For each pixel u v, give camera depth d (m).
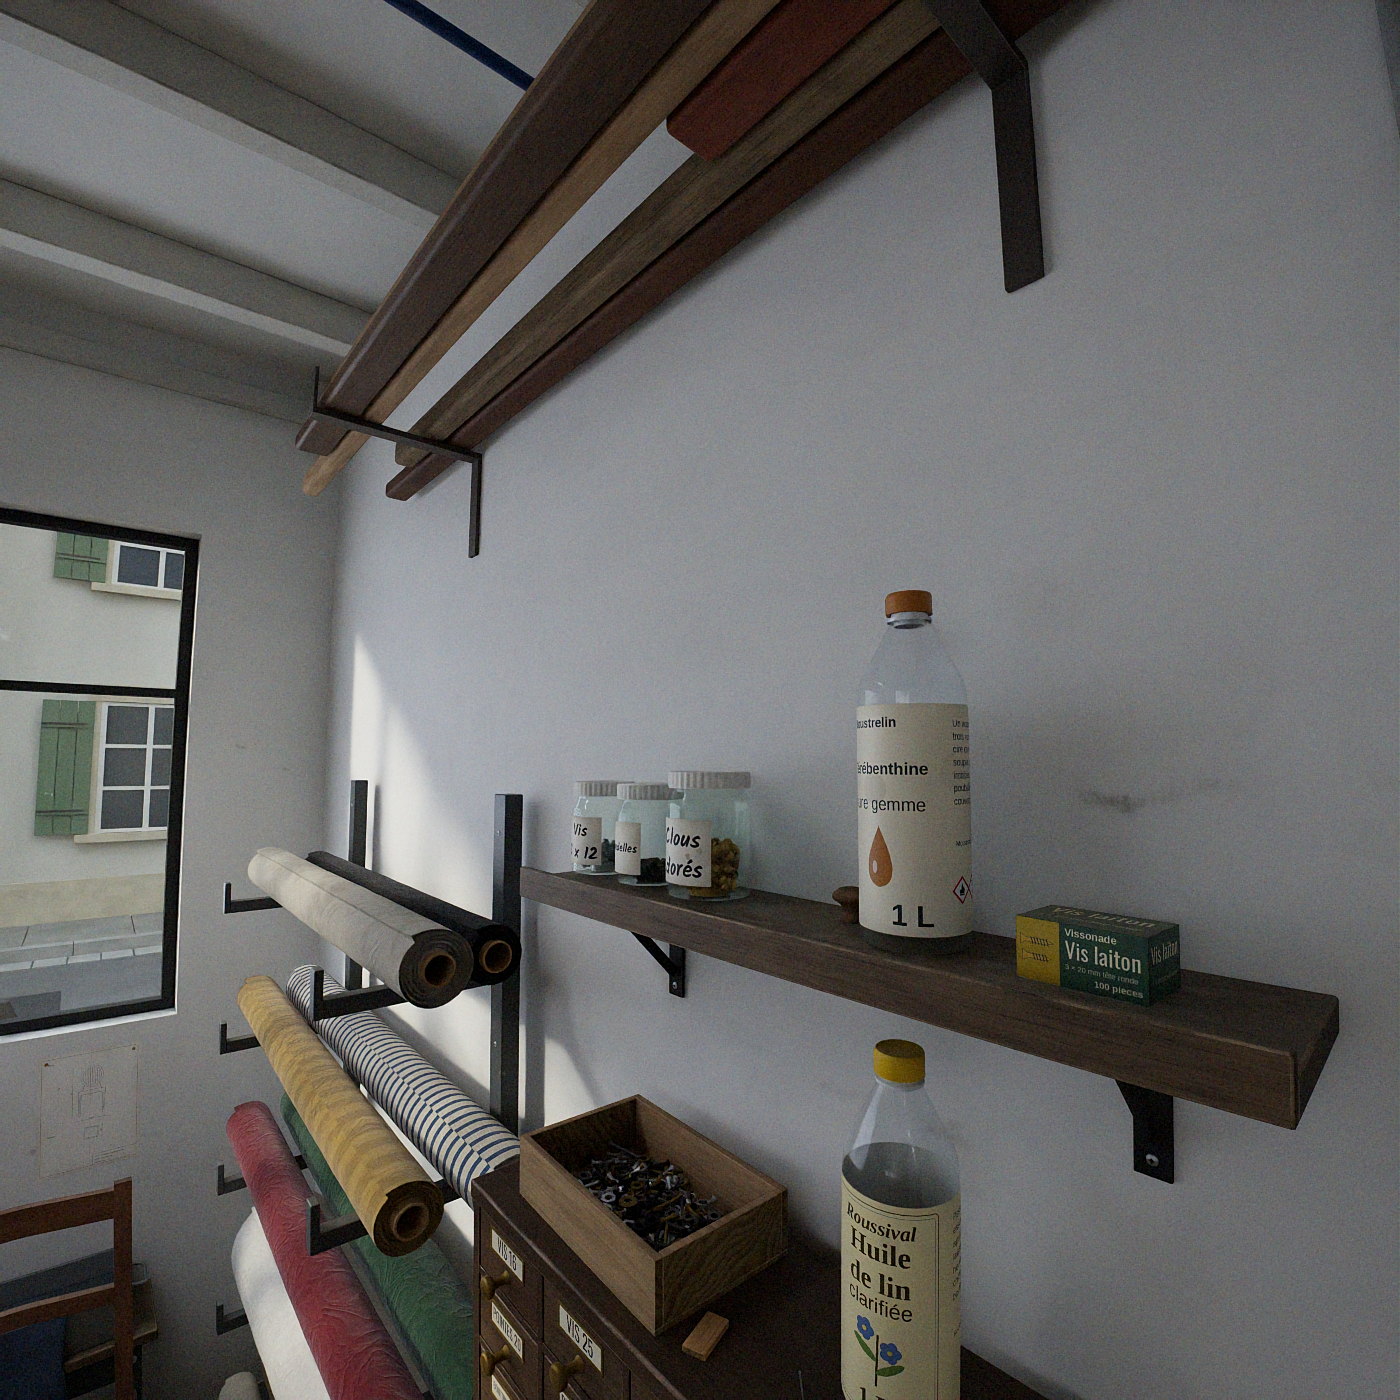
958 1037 0.566
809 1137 0.672
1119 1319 0.462
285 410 2.030
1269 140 0.435
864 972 0.453
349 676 1.943
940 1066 0.576
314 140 1.195
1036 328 0.549
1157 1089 0.325
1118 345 0.502
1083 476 0.517
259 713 1.980
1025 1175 0.518
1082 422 0.520
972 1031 0.396
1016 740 0.545
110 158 1.293
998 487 0.567
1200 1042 0.314
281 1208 1.226
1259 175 0.439
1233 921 0.433
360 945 0.963
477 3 1.036
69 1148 1.633
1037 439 0.545
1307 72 0.419
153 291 1.535
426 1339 0.959
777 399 0.761
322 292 1.721
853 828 0.656
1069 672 0.518
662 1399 0.488
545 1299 0.621
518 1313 0.656
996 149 0.572
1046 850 0.523
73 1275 1.589
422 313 0.909
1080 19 0.530
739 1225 0.589
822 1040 0.668
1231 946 0.433
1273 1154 0.408
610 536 0.991
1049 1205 0.503
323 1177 1.364
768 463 0.766
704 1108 0.784
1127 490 0.494
